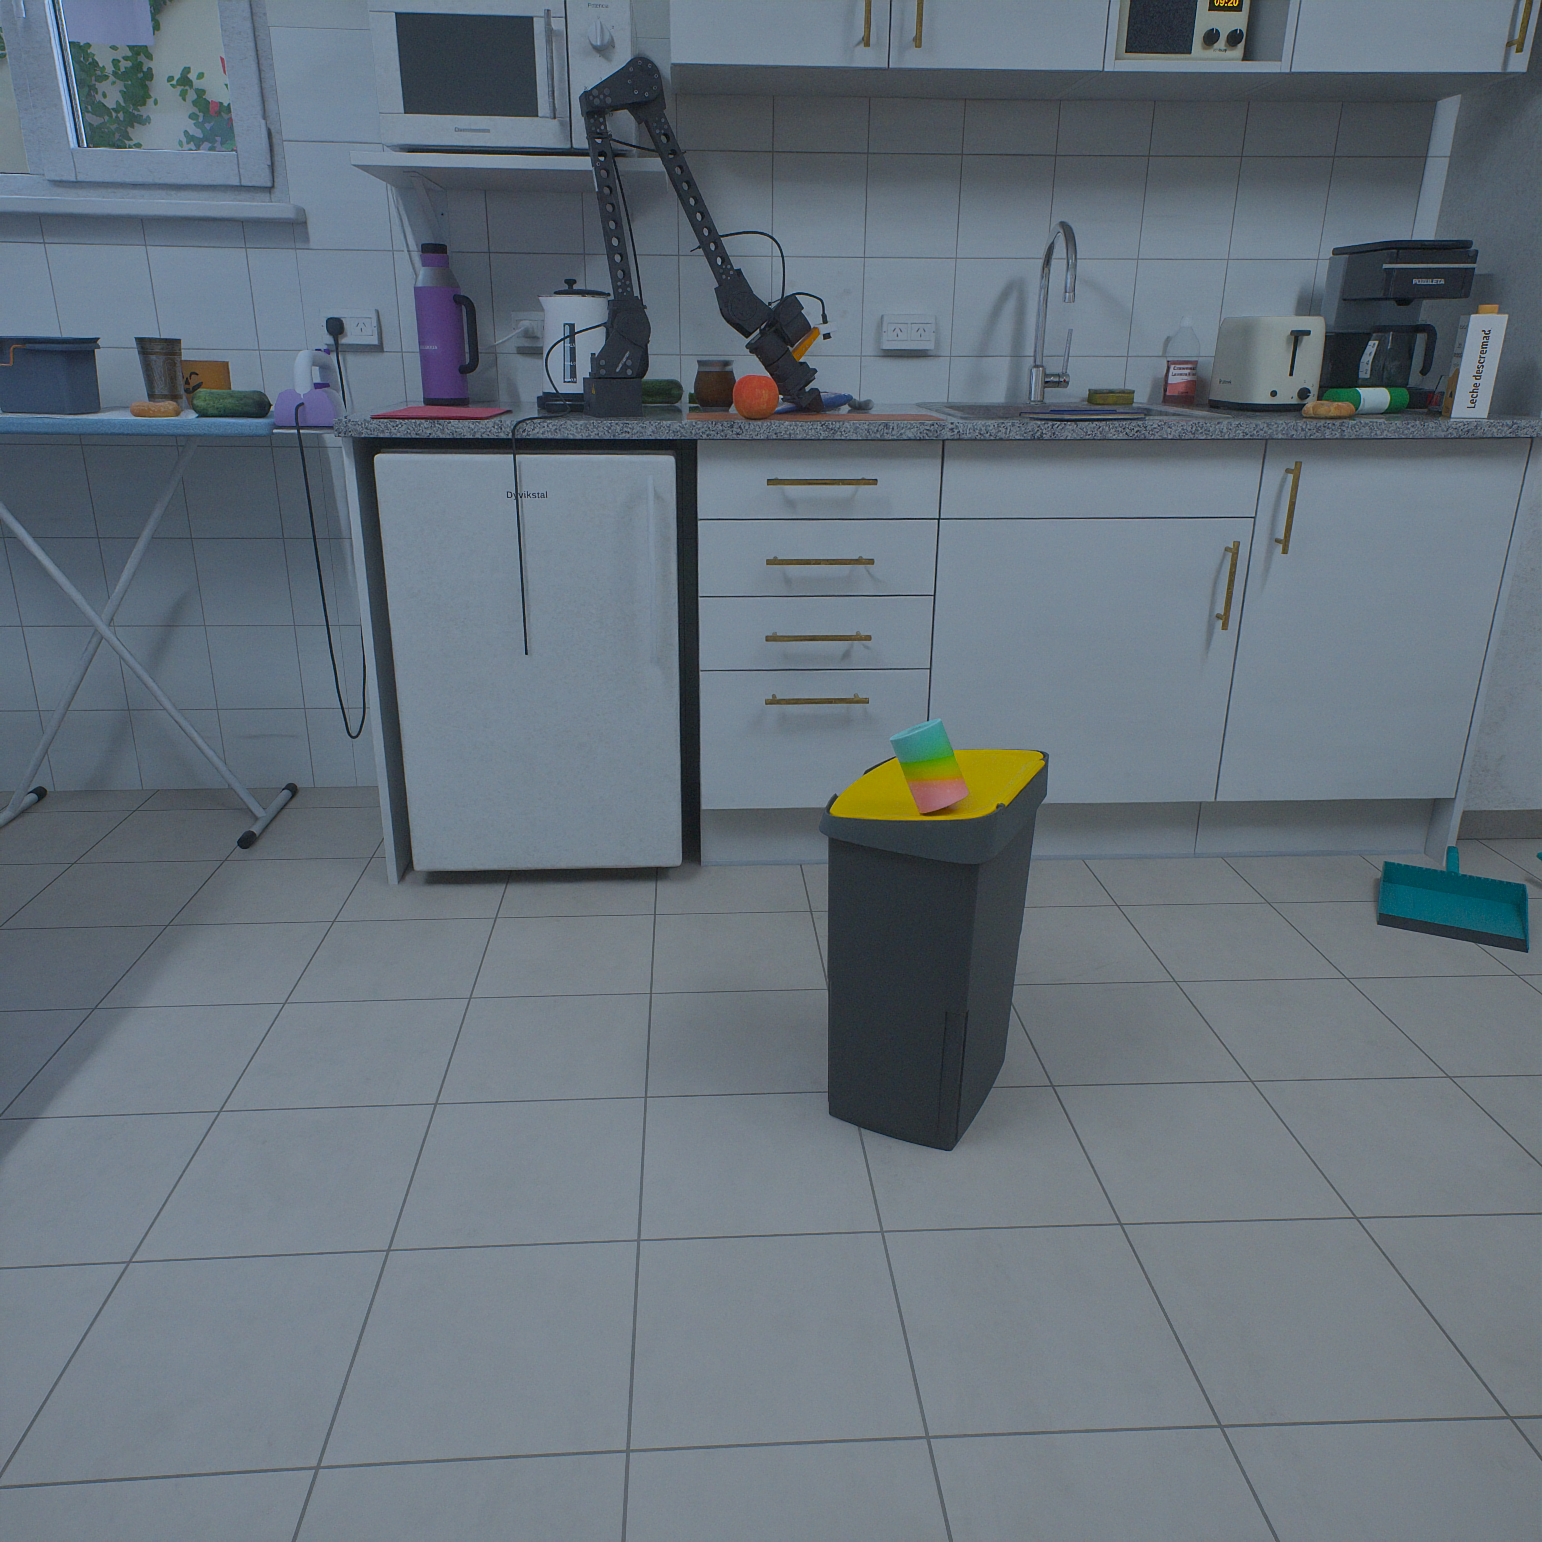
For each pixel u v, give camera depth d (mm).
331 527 2804
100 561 2800
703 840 2562
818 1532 1155
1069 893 2467
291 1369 1331
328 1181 1620
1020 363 2774
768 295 2695
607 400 2249
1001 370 2777
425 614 2270
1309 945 2266
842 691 2404
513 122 2225
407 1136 1710
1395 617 2421
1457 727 2507
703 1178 1628
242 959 2187
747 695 2395
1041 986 2114
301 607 2860
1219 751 2494
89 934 2275
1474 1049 1943
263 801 2917
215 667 2895
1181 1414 1284
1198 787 2518
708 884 2494
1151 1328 1392
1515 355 2477
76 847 2653
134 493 2755
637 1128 1729
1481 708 2496
